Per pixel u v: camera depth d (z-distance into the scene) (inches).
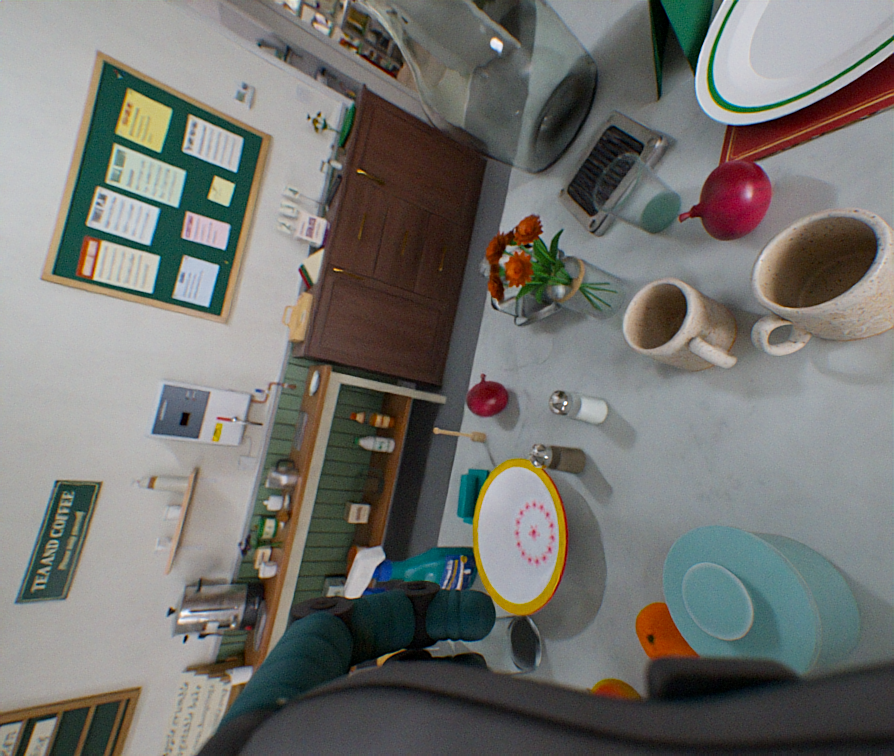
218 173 95.54
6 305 80.54
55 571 84.78
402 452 119.54
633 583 19.07
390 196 97.72
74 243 84.24
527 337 30.13
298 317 90.51
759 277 14.04
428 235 102.37
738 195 16.04
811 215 12.99
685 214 17.92
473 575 29.10
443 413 102.68
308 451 86.17
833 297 14.66
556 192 30.74
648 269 22.07
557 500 21.65
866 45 15.16
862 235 13.18
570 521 23.07
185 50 92.68
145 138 89.06
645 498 19.45
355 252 93.67
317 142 106.32
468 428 34.55
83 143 84.34
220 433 91.05
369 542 101.43
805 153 16.72
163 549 88.65
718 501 16.67
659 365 20.29
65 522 85.09
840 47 16.22
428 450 105.52
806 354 15.18
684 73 22.79
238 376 99.28
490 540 26.90
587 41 31.33
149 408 91.13
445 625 3.92
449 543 33.35
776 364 15.93
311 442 86.41
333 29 217.17
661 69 24.04
